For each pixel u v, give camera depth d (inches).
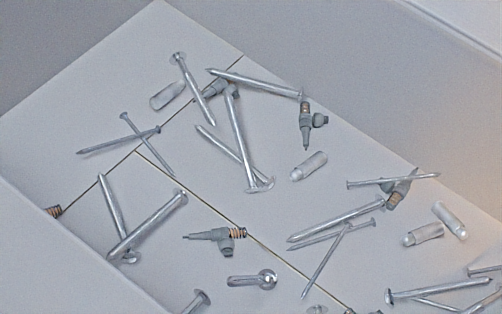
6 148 28.50
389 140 29.46
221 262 26.74
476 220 28.33
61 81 30.35
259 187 27.79
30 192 27.57
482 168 27.33
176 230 27.29
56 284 18.36
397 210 28.34
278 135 29.80
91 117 29.51
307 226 27.73
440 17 24.85
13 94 29.08
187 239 27.13
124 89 30.34
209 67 31.23
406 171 29.29
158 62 31.19
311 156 28.81
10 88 28.75
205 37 32.07
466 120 26.48
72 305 18.03
